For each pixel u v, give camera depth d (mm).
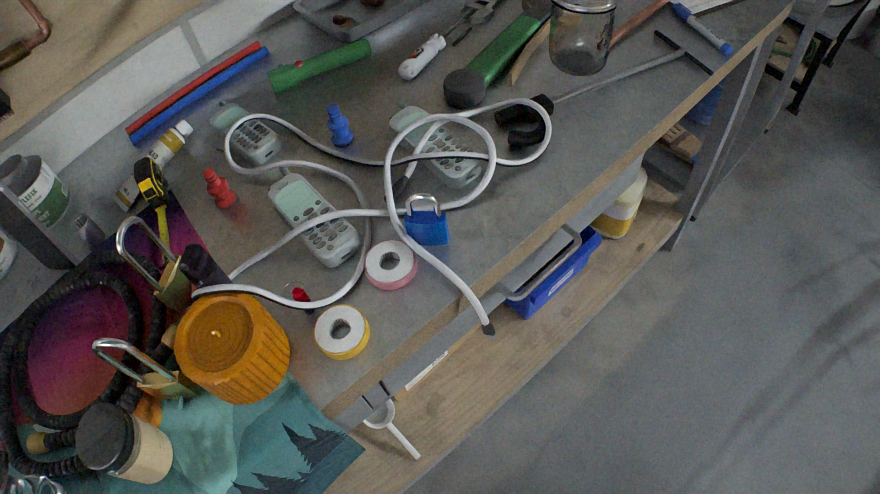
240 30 770
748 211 1547
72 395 458
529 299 1128
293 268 520
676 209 1358
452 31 703
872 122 1728
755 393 1222
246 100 688
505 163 547
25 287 552
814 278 1380
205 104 698
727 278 1425
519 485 1188
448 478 1216
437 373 1183
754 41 693
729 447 1157
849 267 1380
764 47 952
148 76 702
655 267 1475
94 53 505
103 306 518
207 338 417
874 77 1889
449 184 548
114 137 695
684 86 616
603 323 1399
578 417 1265
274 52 749
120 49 529
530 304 1155
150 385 416
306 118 647
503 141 586
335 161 596
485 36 707
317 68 674
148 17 529
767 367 1256
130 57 658
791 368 1240
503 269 520
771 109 1630
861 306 1301
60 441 411
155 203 568
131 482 404
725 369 1275
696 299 1402
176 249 551
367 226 529
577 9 542
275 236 545
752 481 1095
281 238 514
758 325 1328
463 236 519
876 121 1730
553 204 529
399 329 470
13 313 530
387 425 1081
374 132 616
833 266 1392
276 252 533
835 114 1769
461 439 1125
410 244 497
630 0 743
